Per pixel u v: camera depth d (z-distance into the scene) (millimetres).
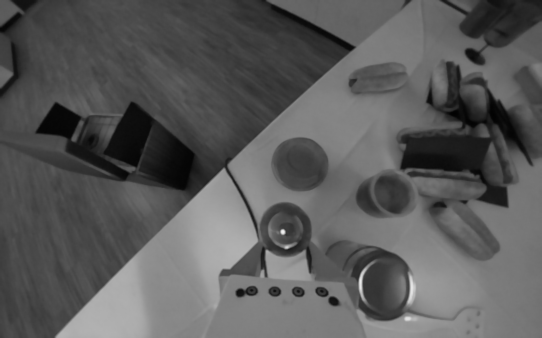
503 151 286
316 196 364
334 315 85
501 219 304
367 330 290
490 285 276
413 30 460
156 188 1246
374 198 273
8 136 514
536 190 306
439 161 327
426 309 285
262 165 397
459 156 310
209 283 344
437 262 304
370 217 343
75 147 502
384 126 389
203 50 1570
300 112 422
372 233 334
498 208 311
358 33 1173
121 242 1168
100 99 1575
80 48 1908
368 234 335
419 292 295
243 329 80
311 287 106
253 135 1268
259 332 79
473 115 329
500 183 281
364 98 414
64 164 643
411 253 315
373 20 1033
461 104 313
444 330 270
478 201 321
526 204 302
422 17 470
